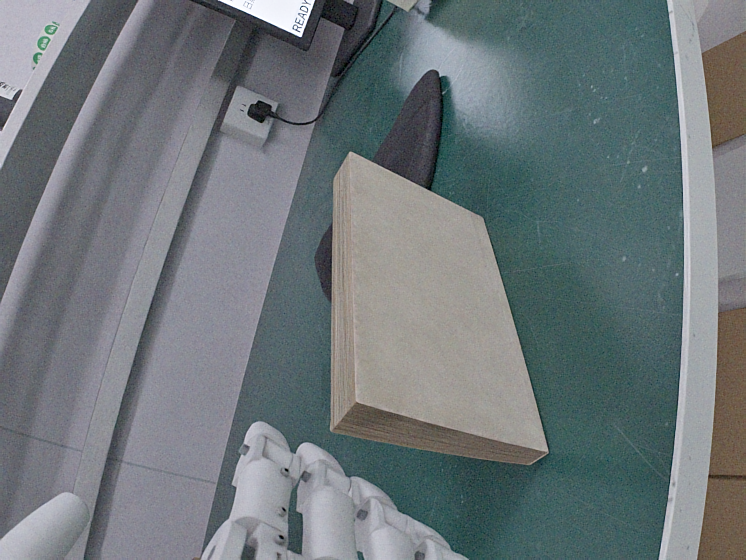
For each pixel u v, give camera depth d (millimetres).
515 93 374
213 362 881
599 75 291
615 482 202
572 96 310
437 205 336
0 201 562
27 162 617
